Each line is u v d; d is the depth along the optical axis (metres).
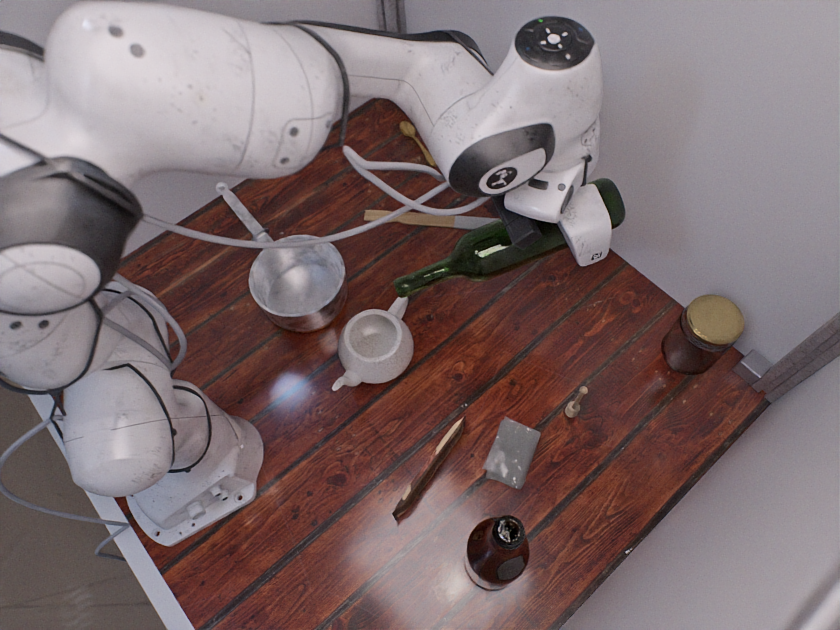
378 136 1.287
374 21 1.193
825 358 0.837
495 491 0.942
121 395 0.626
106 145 0.378
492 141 0.550
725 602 0.375
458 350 1.054
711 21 0.705
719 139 0.797
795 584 0.310
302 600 0.882
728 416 0.982
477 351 1.052
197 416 0.756
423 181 1.227
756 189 0.801
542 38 0.528
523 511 0.927
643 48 0.801
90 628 1.611
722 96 0.755
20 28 0.792
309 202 1.214
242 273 1.143
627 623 0.543
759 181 0.790
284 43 0.424
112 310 0.583
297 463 0.974
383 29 1.204
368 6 1.157
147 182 1.089
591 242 0.692
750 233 0.855
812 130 0.692
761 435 0.799
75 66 0.352
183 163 0.413
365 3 1.147
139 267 1.158
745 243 0.873
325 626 0.865
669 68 0.789
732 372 1.016
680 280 1.037
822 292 0.822
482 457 0.967
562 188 0.638
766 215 0.815
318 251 1.104
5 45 0.409
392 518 0.930
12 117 0.370
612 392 1.008
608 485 0.940
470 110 0.558
